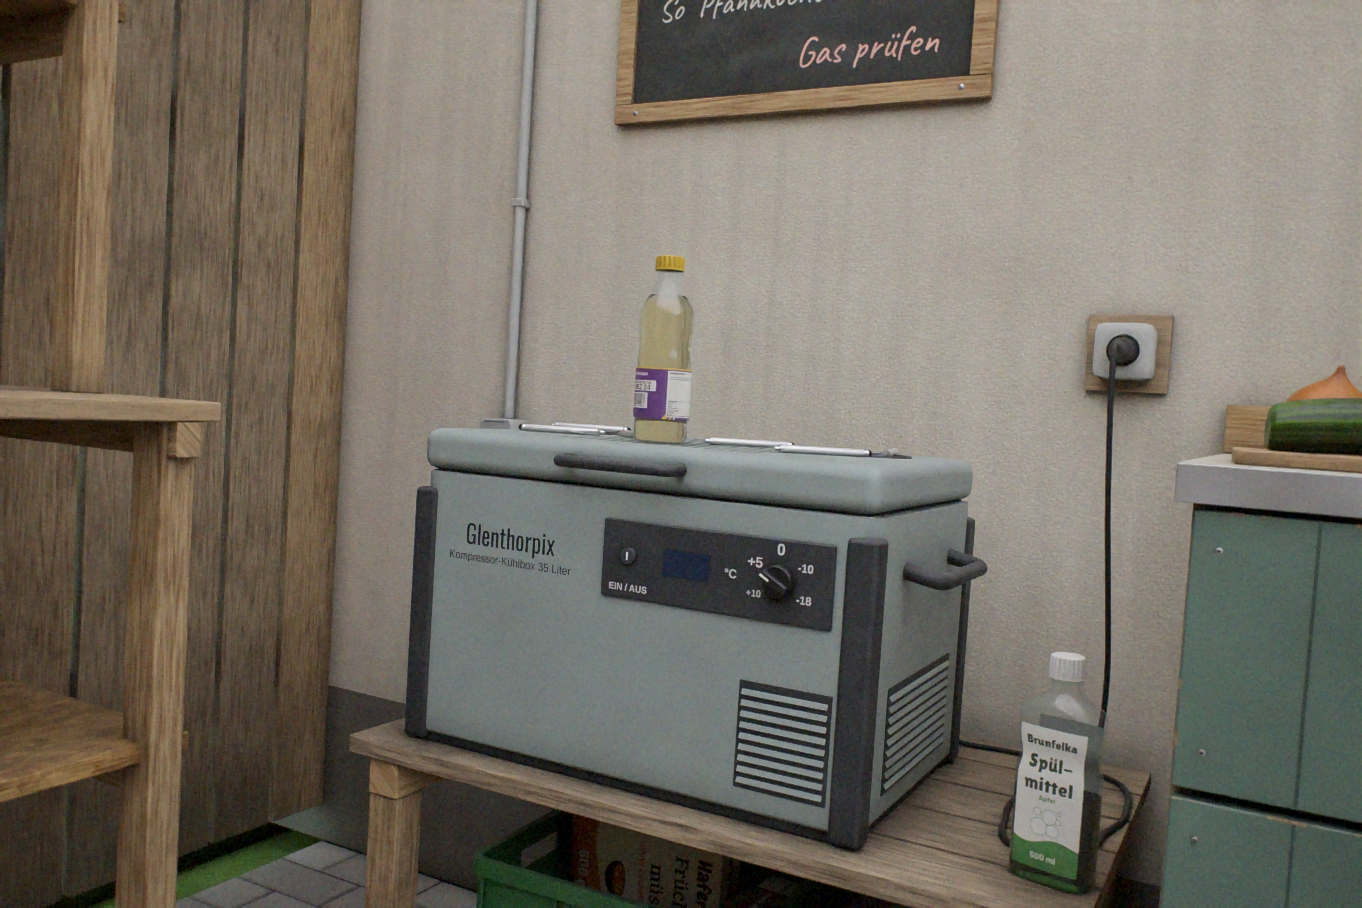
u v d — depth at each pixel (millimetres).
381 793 1361
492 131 1943
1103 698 1343
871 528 1099
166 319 1785
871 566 1086
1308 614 826
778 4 1673
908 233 1590
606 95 1830
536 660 1284
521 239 1896
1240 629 848
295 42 1959
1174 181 1423
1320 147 1345
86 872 1731
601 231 1838
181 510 1208
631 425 1814
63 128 1258
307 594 2080
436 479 1353
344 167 2078
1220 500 848
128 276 1715
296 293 2009
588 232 1850
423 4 2014
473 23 1960
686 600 1185
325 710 2142
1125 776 1402
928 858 1102
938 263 1570
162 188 1754
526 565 1289
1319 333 1348
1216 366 1402
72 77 1249
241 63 1883
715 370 1740
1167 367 1419
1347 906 817
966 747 1483
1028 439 1514
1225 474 847
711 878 1503
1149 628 1443
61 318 1264
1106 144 1462
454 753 1329
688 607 1184
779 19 1672
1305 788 829
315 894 1929
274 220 1949
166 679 1207
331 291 2074
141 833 1207
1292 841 833
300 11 1963
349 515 2116
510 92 1924
